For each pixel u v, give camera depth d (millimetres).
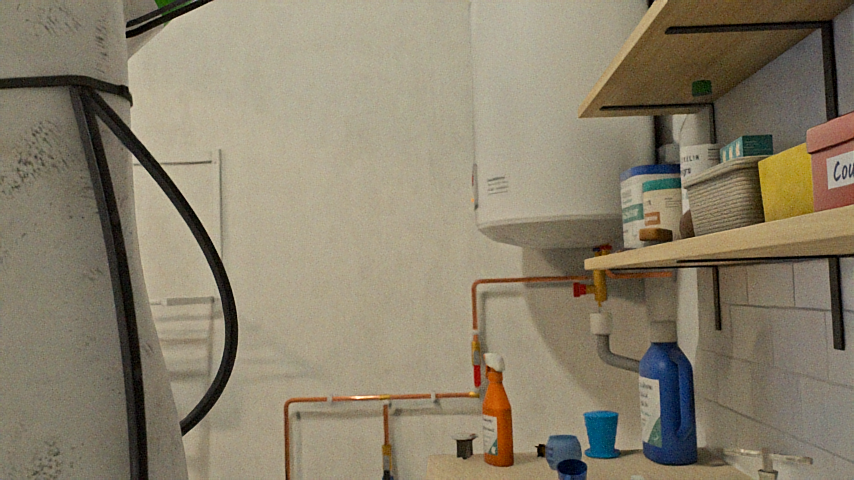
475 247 2322
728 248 849
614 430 1690
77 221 453
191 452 2310
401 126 2347
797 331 1272
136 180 2358
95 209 461
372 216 2335
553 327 2304
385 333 2315
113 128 460
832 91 1141
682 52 1284
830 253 1055
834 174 661
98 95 456
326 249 2333
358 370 2311
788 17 1127
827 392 1177
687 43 1236
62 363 437
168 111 2367
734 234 829
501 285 2314
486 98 1964
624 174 1666
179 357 2326
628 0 1911
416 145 2343
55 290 443
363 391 2307
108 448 440
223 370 556
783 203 842
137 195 2355
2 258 441
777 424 1364
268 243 2338
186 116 2365
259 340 2323
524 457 1712
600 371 2294
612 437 1688
